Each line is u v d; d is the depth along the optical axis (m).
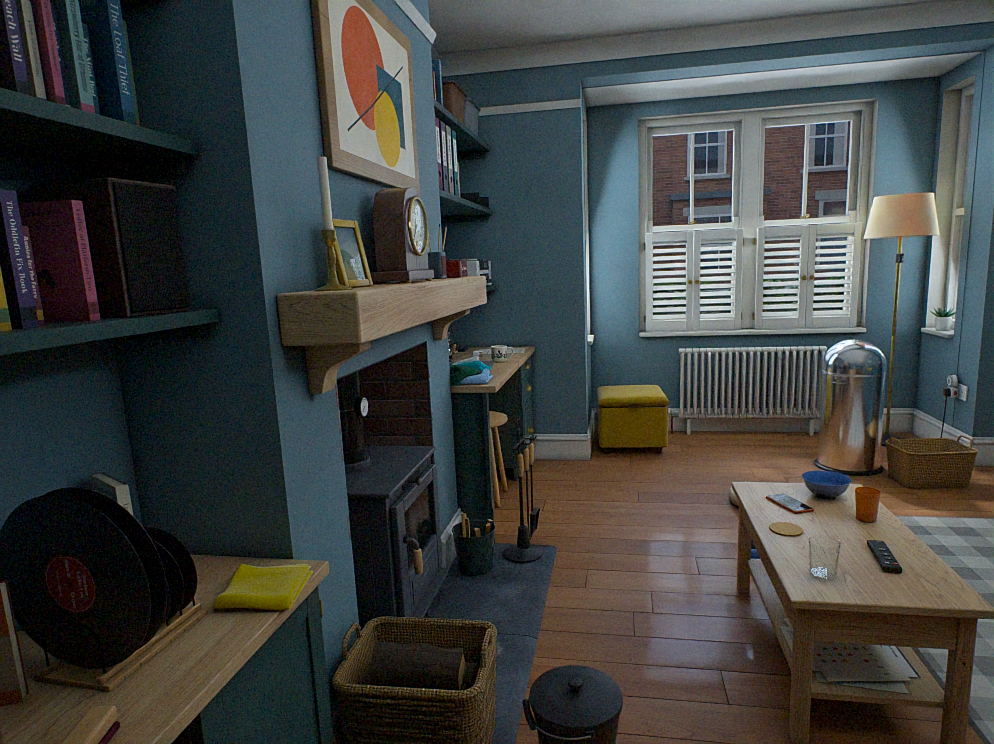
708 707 1.777
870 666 1.700
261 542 1.436
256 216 1.296
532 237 3.851
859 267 4.277
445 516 2.662
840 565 1.694
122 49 1.169
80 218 1.084
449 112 2.898
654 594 2.385
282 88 1.401
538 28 3.332
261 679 1.187
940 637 1.517
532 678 1.933
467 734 1.472
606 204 4.426
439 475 2.580
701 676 1.909
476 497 2.862
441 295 1.954
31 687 1.010
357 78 1.745
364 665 1.681
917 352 4.242
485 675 1.515
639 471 3.769
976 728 1.652
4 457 1.155
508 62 3.676
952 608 1.473
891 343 4.039
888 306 4.223
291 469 1.424
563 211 3.790
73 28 1.079
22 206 1.085
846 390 3.501
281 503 1.407
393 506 1.910
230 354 1.362
